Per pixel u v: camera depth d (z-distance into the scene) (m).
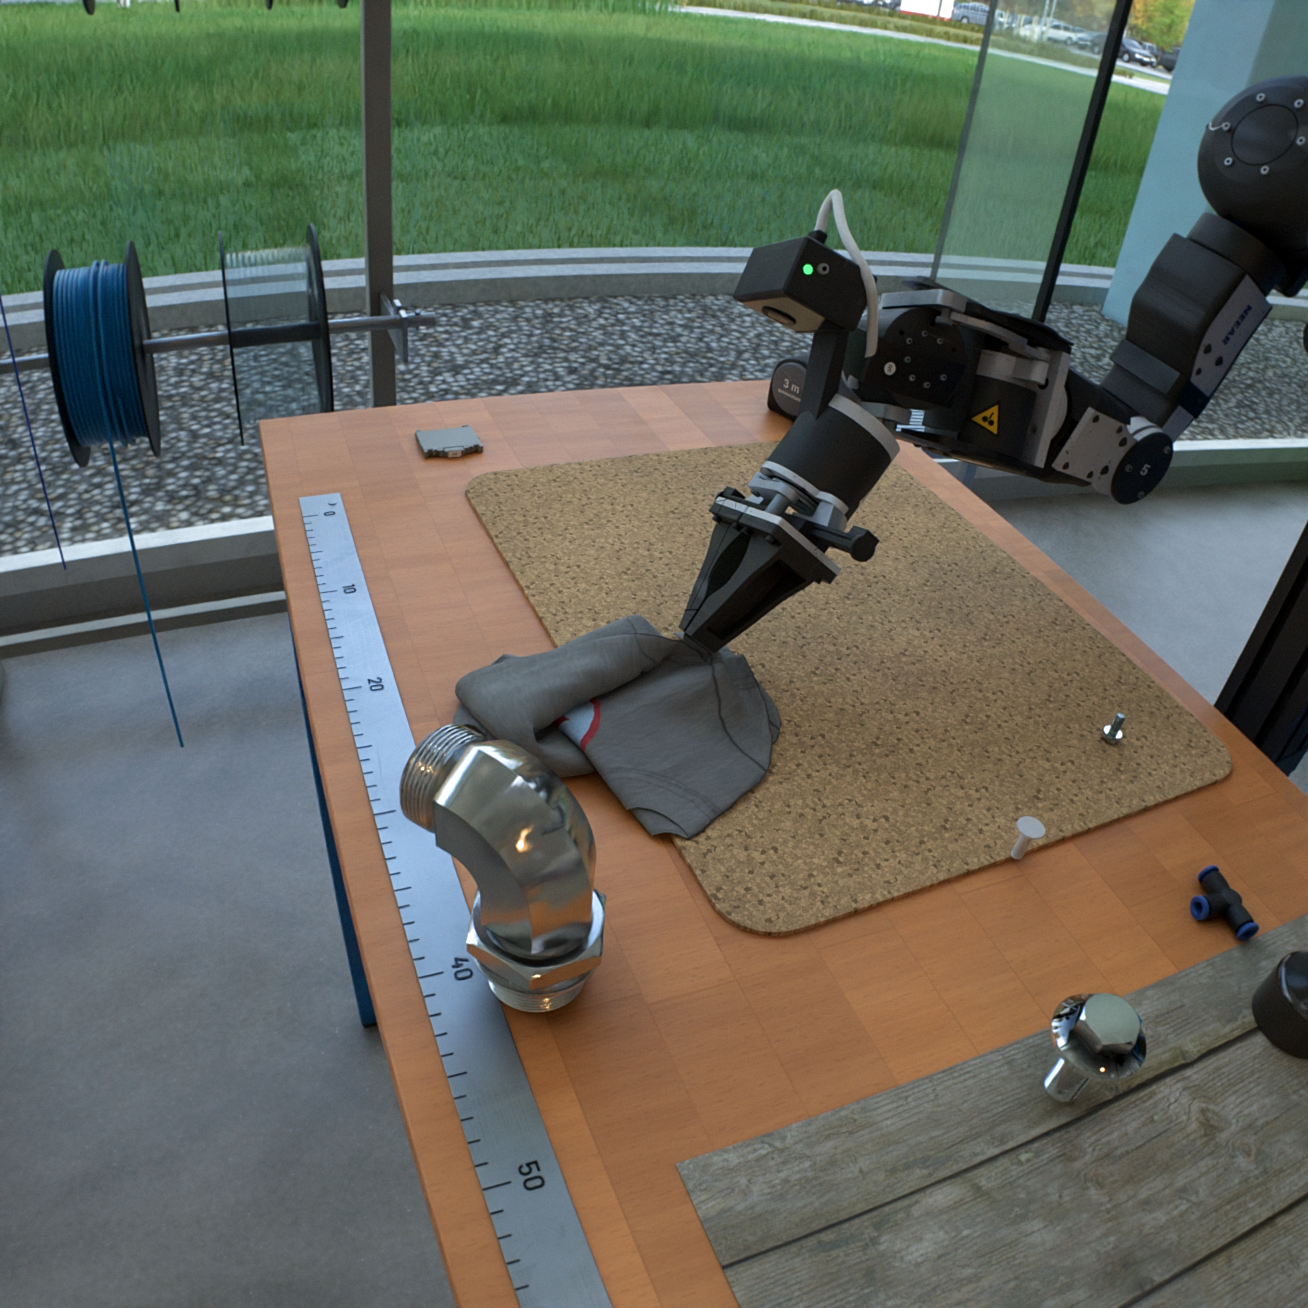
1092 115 2.082
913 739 0.572
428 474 0.758
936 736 0.576
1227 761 0.588
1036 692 0.619
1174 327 0.607
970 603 0.690
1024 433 0.583
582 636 0.599
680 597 0.657
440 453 0.778
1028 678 0.630
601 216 4.917
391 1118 1.254
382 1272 1.100
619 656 0.551
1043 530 2.661
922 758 0.561
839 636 0.642
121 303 1.158
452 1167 0.362
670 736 0.538
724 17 23.908
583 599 0.644
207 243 4.276
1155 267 0.614
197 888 1.493
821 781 0.538
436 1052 0.399
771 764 0.545
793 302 0.489
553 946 0.386
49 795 1.596
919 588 0.697
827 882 0.485
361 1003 1.306
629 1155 0.374
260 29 11.779
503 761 0.366
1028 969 0.459
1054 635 0.671
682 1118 0.388
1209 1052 0.428
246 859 1.548
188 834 1.572
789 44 15.894
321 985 1.393
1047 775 0.560
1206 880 0.502
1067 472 0.617
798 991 0.439
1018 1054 0.422
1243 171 0.548
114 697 1.797
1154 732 0.602
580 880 0.371
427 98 7.319
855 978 0.447
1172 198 4.118
